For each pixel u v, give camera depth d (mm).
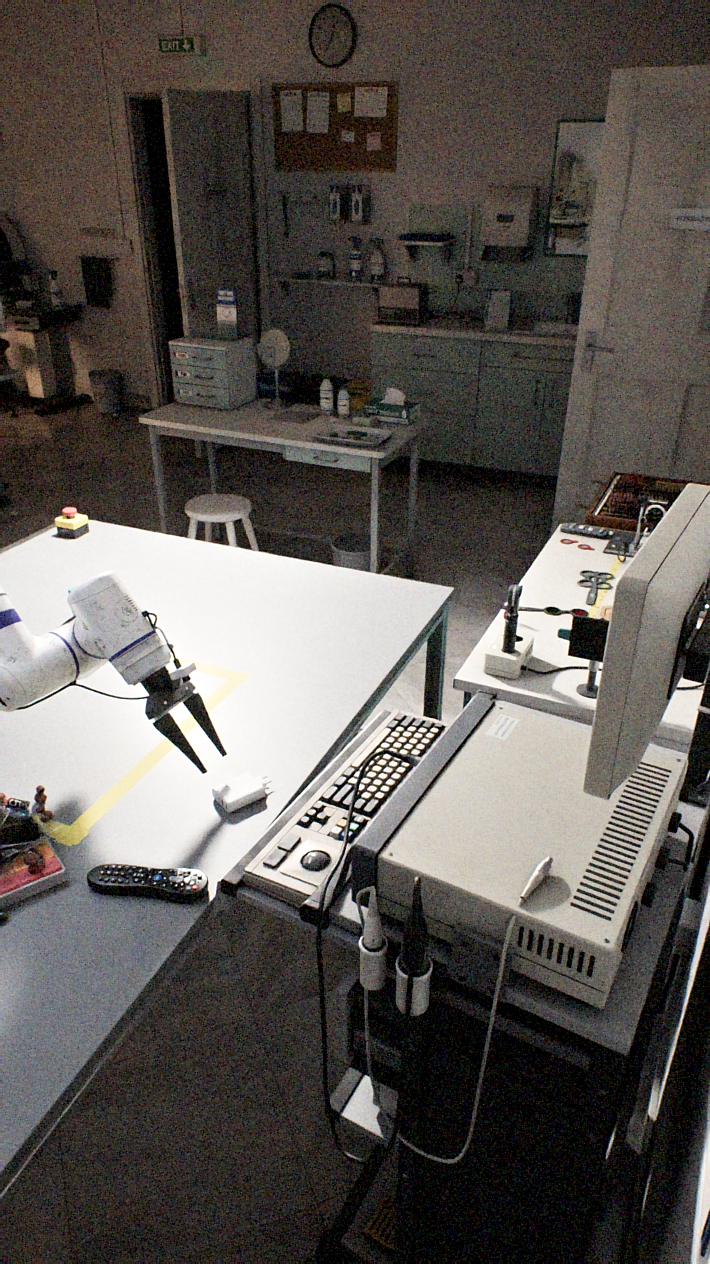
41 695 1570
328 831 1328
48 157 6380
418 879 964
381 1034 1249
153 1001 1322
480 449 5405
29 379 6980
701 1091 1069
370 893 1038
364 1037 1257
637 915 1087
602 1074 1009
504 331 5110
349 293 5904
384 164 5441
